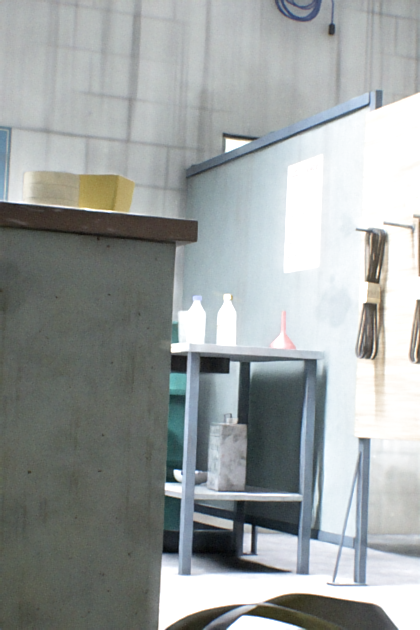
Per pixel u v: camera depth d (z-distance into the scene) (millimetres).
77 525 2328
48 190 2384
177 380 5563
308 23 6687
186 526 4676
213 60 6489
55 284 2332
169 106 6394
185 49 6437
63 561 2316
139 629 2361
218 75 6495
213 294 5995
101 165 6256
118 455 2361
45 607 2301
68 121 6206
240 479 4877
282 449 5228
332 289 4920
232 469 4872
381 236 4495
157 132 6366
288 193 5326
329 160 5009
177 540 5410
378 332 4532
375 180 4619
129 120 6317
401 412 4357
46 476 2311
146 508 2375
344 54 6754
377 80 6818
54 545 2311
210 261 6053
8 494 2286
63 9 6221
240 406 5424
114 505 2354
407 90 6880
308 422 4867
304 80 6665
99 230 2334
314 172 5120
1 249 2300
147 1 6376
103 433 2352
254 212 5628
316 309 5031
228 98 6509
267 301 5448
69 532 2322
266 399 5397
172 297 2411
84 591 2327
